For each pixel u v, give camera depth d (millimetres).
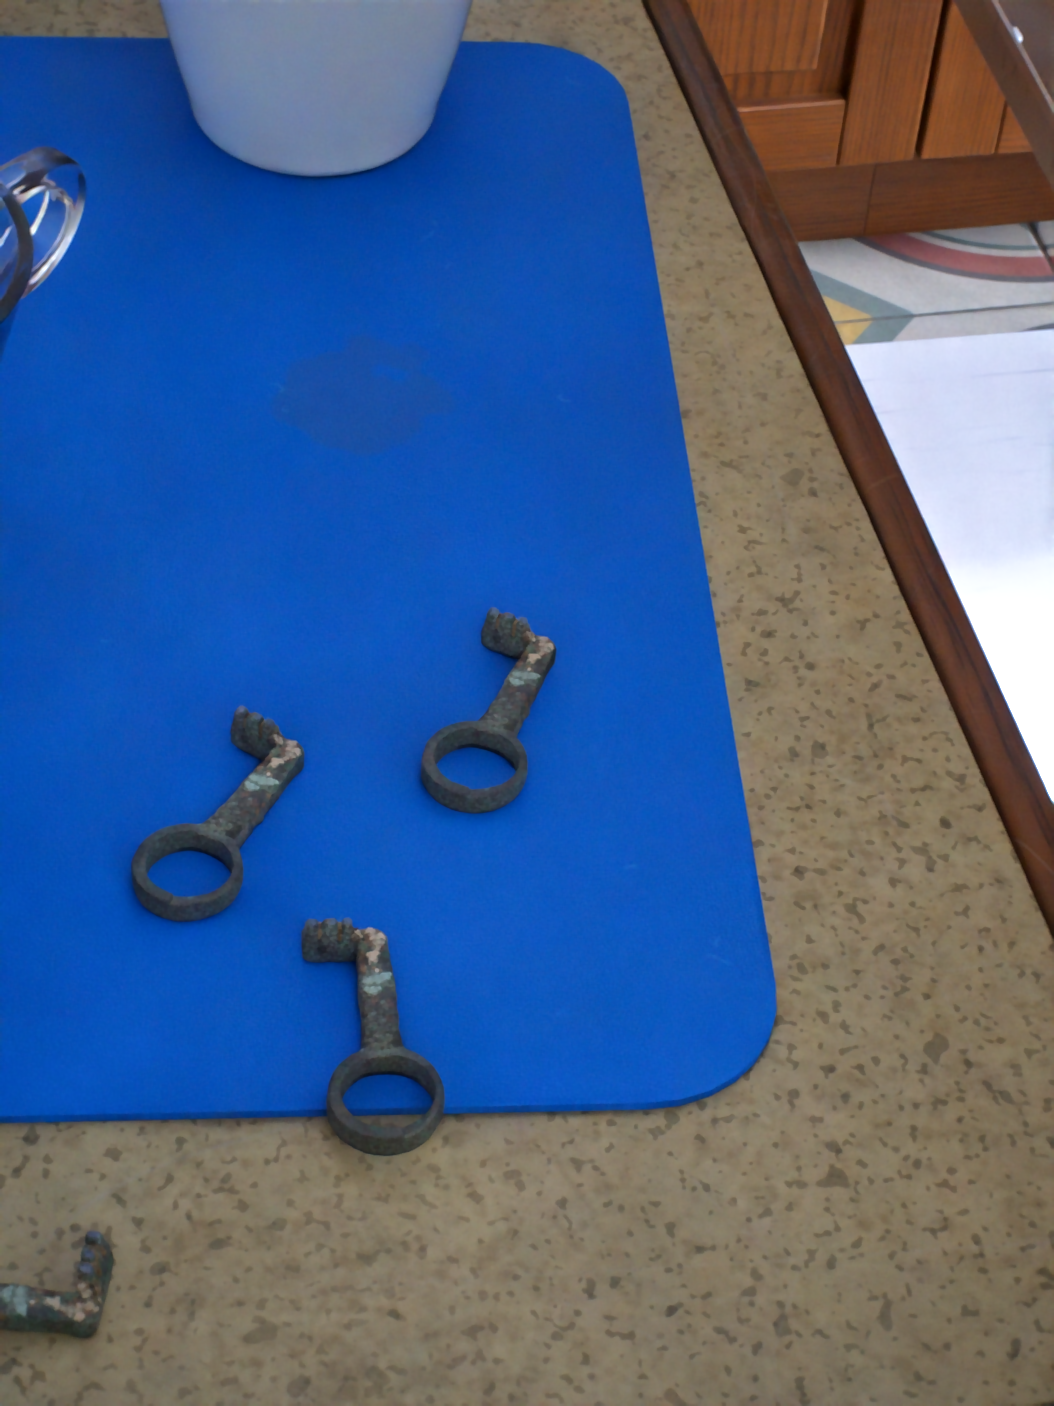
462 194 757
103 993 570
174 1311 524
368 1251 535
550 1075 562
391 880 594
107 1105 551
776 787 622
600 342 718
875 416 711
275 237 740
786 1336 528
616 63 808
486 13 821
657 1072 564
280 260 733
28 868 590
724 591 663
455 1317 527
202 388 697
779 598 662
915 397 1785
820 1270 538
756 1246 541
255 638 640
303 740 619
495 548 664
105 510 665
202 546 659
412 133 759
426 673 635
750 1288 535
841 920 597
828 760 628
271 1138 552
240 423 689
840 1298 534
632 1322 528
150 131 768
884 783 624
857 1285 536
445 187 758
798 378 717
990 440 1761
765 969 583
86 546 657
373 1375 518
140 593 647
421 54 731
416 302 725
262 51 718
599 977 579
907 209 2263
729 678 644
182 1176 544
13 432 682
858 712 639
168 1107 552
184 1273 530
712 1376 521
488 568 659
